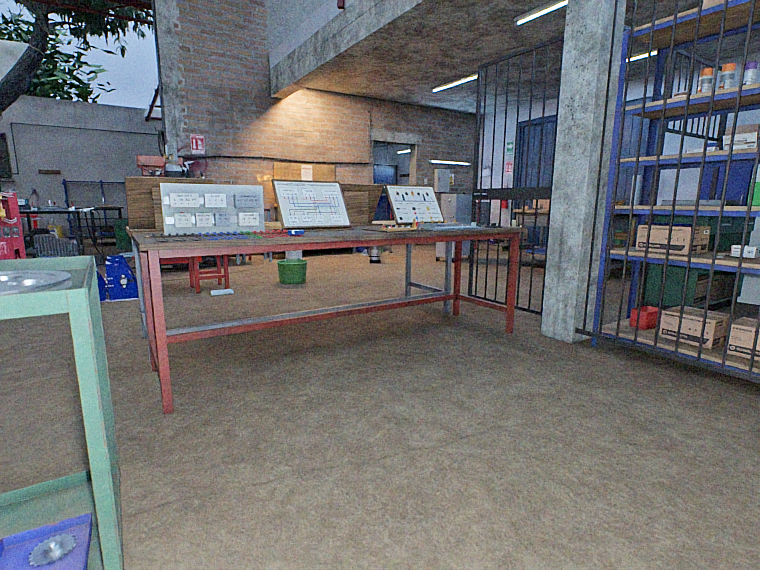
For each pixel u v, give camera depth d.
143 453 1.615
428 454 1.618
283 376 2.336
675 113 2.597
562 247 2.879
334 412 1.938
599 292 2.762
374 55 5.975
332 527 1.252
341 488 1.423
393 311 3.747
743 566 1.124
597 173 2.741
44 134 10.260
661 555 1.158
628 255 2.589
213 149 6.984
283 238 2.037
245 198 2.298
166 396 1.903
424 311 3.752
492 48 5.682
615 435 1.758
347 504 1.348
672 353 2.433
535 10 4.505
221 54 6.820
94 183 10.949
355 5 4.775
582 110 2.668
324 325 3.309
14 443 1.678
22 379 2.280
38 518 1.113
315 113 7.820
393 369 2.442
